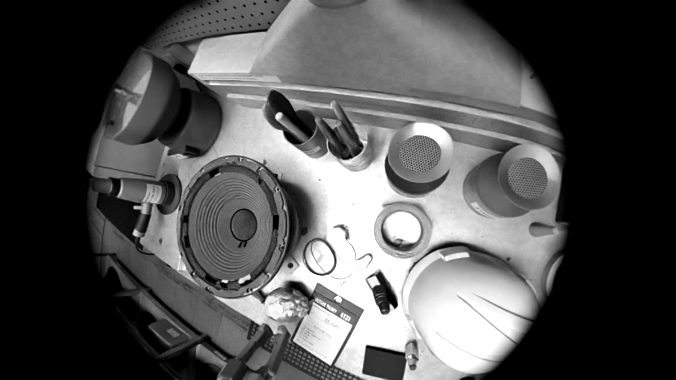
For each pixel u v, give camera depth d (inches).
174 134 22.69
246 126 24.57
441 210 17.10
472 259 13.09
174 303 72.24
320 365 52.86
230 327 63.16
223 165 18.15
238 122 25.06
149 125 17.94
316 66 11.87
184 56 23.43
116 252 89.42
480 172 13.36
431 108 12.89
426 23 7.50
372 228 18.70
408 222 17.82
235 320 62.82
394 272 17.70
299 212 20.77
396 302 16.62
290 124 15.12
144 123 17.48
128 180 21.82
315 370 53.20
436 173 12.06
